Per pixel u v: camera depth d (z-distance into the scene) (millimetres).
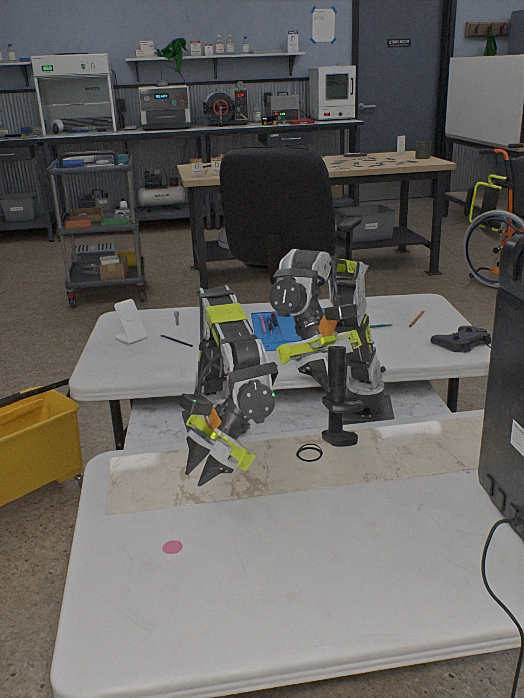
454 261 4960
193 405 1115
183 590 1074
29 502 2355
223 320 1274
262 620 1010
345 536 1182
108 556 1156
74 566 1136
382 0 6418
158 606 1044
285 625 1000
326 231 2991
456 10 6469
